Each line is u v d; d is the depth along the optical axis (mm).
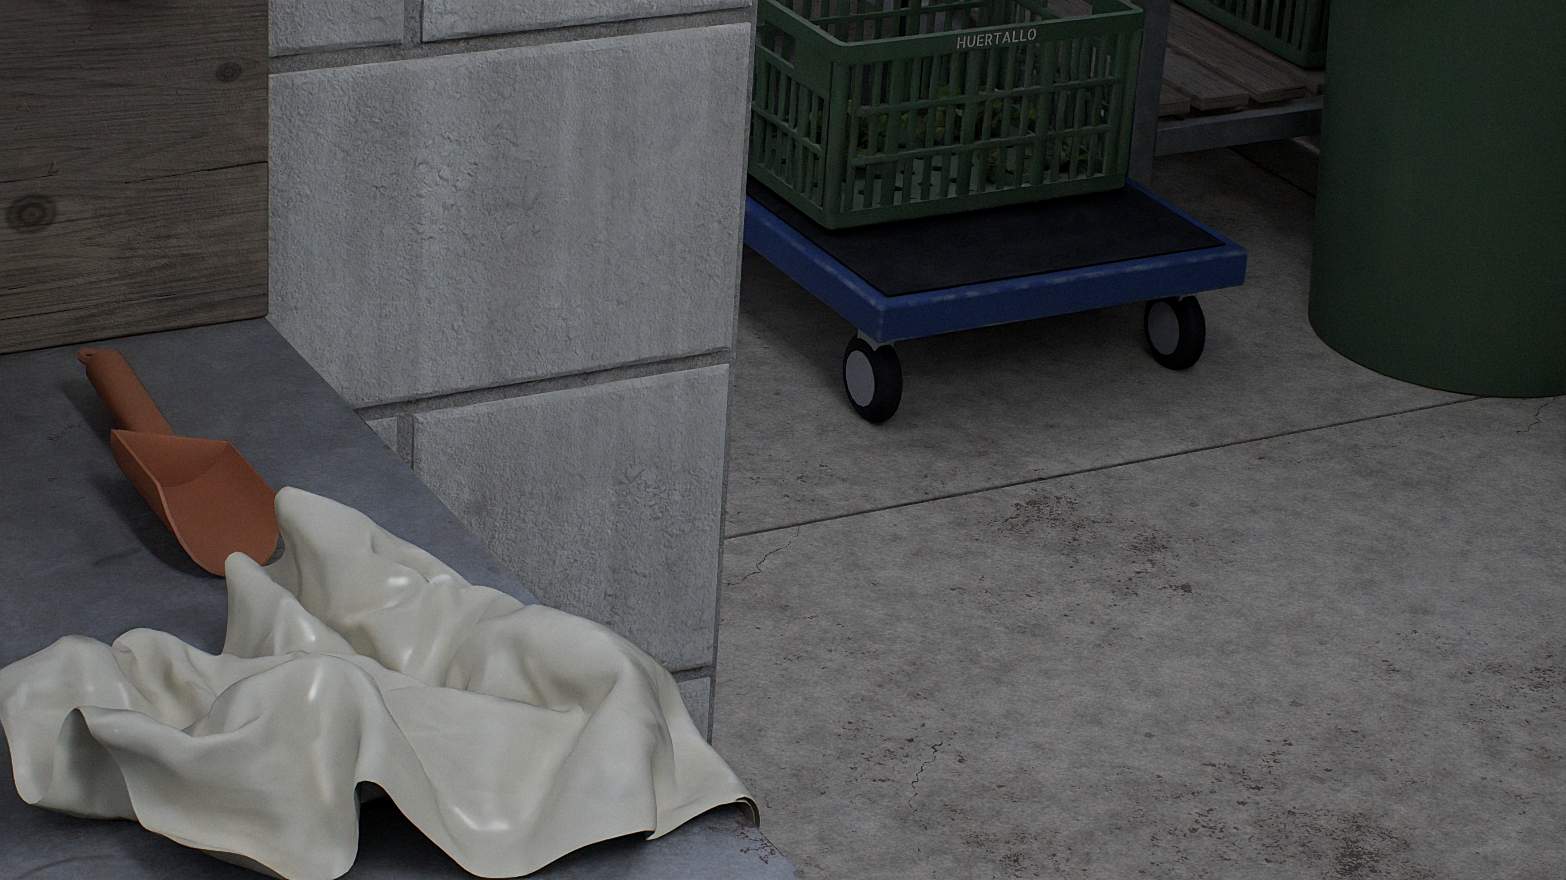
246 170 1697
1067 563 3502
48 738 1289
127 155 1663
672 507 1948
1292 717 3240
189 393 1649
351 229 1776
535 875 1282
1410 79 3827
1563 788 3151
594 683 1327
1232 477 3713
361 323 1802
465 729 1309
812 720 3178
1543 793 3140
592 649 1330
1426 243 3891
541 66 1792
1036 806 3063
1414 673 3334
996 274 3748
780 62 3854
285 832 1261
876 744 3145
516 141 1803
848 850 2977
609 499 1924
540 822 1292
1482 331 3913
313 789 1272
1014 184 3919
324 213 1765
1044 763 3133
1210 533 3585
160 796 1268
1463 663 3359
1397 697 3288
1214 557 3535
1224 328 4089
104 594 1460
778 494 3606
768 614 3362
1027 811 3055
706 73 1842
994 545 3529
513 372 1859
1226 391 3921
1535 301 3893
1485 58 3769
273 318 1775
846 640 3323
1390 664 3348
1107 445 3768
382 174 1772
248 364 1684
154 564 1488
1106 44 3901
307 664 1287
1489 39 3758
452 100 1774
